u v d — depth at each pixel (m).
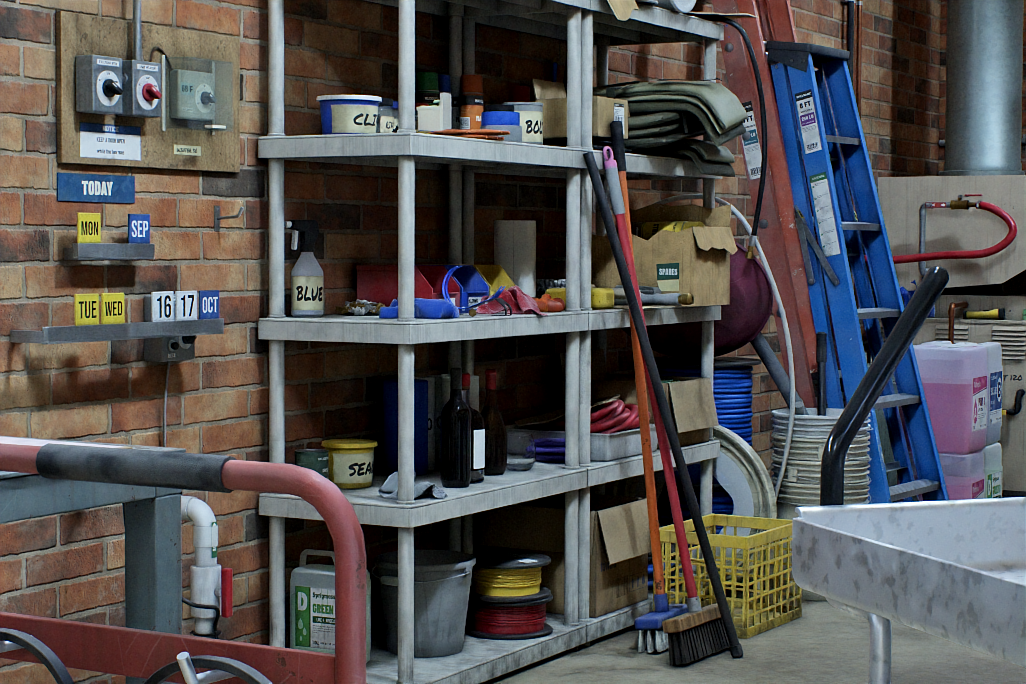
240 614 4.787
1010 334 8.262
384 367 5.318
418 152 4.593
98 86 4.192
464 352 5.595
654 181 6.774
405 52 4.578
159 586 2.384
